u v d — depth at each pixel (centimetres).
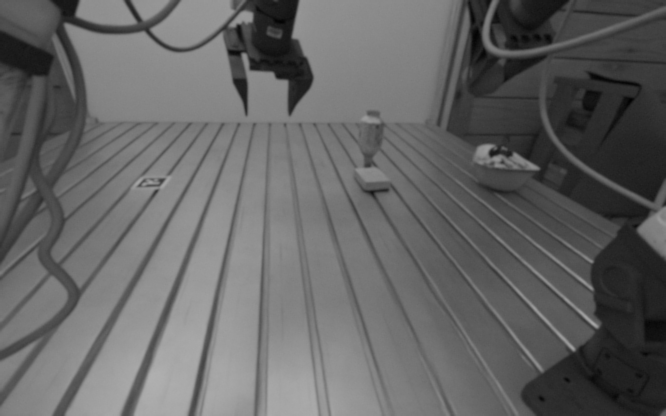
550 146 147.8
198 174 68.7
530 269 45.2
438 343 32.9
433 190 67.3
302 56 48.2
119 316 34.0
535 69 143.9
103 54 93.1
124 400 26.4
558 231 54.5
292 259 44.1
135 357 29.8
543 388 28.0
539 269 44.8
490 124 154.3
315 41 101.8
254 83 104.7
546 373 29.3
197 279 39.6
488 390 28.7
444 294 39.4
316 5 96.9
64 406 26.4
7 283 37.5
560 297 40.5
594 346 28.8
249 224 51.7
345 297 38.1
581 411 26.4
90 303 35.4
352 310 36.4
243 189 63.3
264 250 47.6
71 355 29.7
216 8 92.6
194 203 57.1
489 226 54.9
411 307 37.2
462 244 49.5
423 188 67.9
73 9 18.1
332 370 29.6
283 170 73.2
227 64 100.5
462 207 61.4
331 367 29.9
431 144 98.0
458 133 151.4
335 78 108.7
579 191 130.2
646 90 108.6
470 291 40.1
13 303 34.8
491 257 46.8
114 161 73.0
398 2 100.6
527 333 34.6
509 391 28.7
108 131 95.3
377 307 36.9
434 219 56.2
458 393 28.3
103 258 42.6
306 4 96.3
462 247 48.8
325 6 97.5
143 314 34.4
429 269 43.6
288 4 37.7
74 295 21.0
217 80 102.2
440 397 29.1
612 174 125.7
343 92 111.6
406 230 52.4
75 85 20.9
